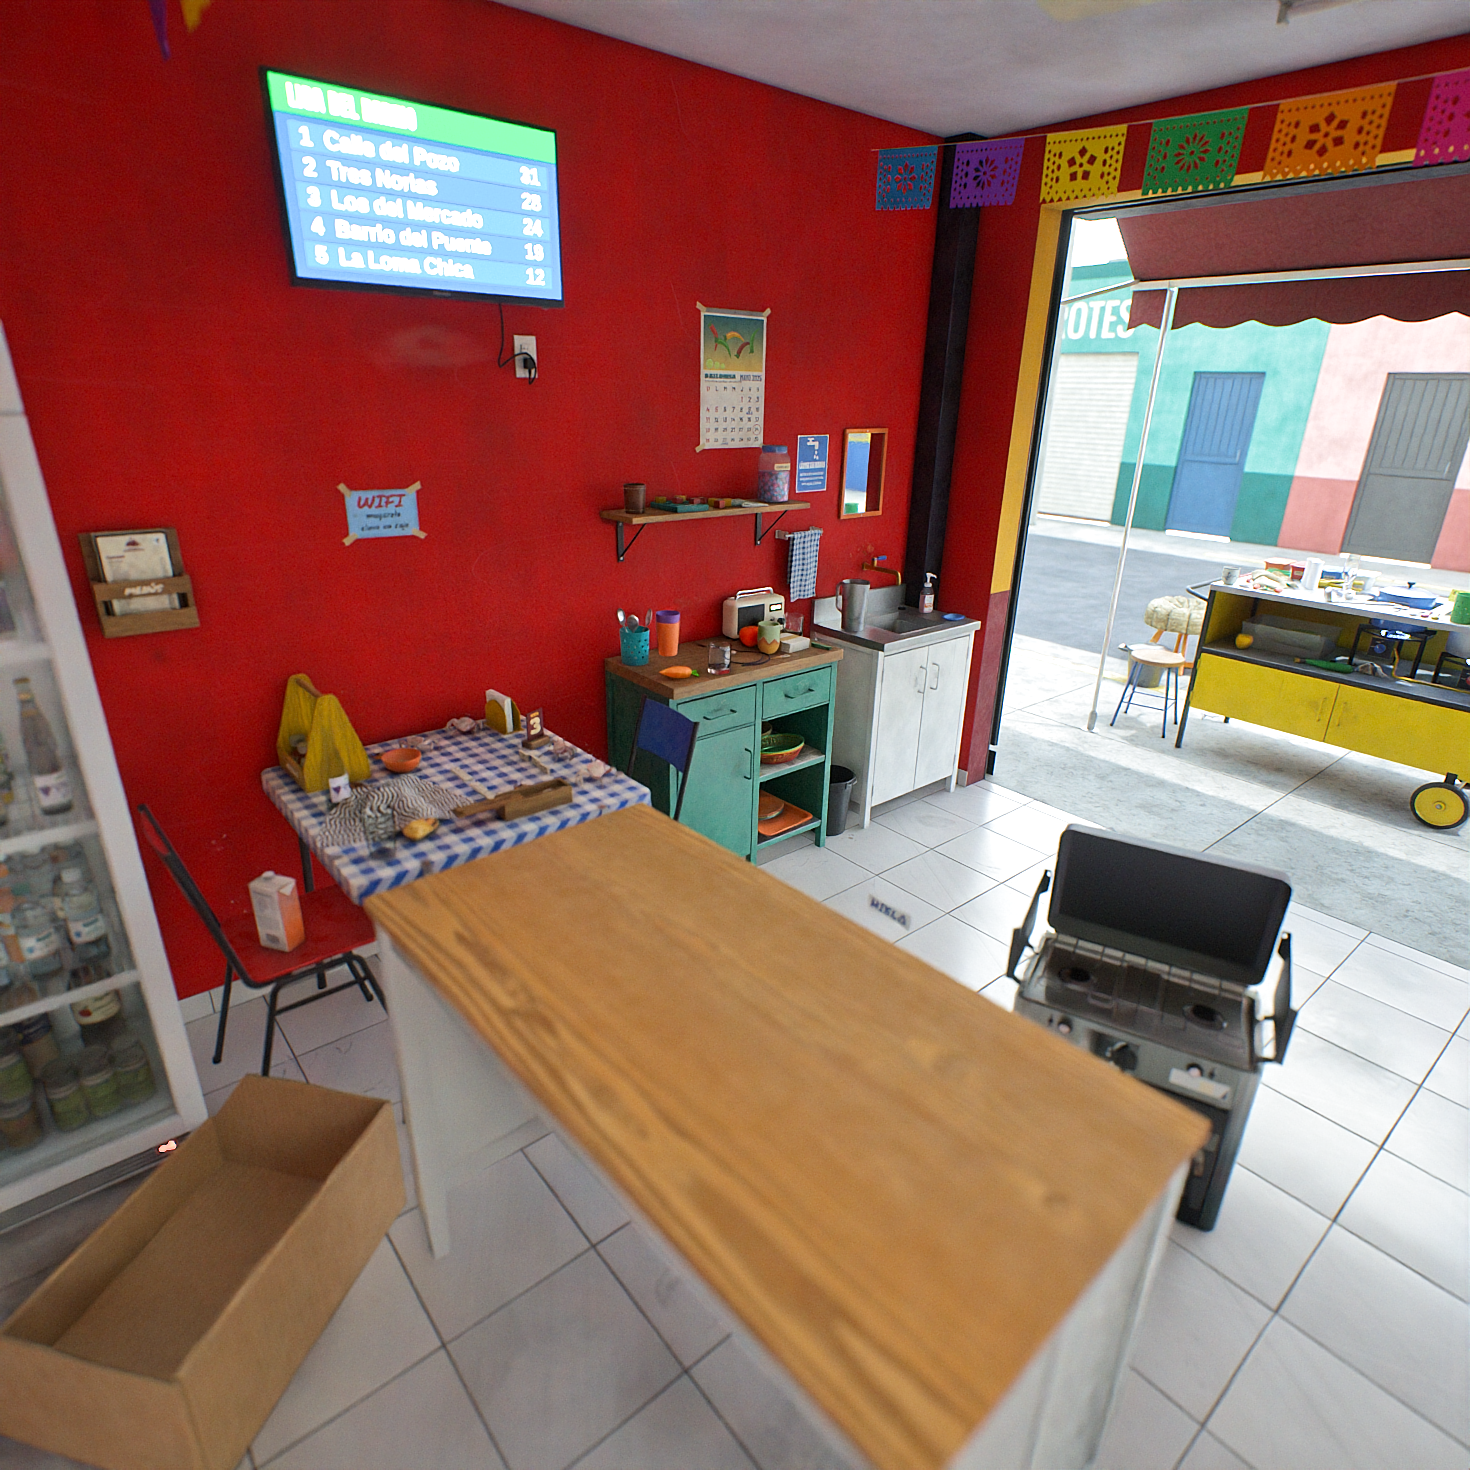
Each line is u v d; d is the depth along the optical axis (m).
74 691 1.677
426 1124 1.770
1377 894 3.413
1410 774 4.522
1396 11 2.251
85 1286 1.772
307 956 2.167
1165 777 4.419
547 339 2.678
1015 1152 1.091
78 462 2.048
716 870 1.711
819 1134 1.111
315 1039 2.539
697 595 3.350
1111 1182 1.053
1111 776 4.416
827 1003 1.348
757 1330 0.884
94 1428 1.482
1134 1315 1.238
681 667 2.947
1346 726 4.158
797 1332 0.877
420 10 2.216
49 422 1.993
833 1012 1.329
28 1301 1.656
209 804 2.453
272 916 2.151
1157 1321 1.818
